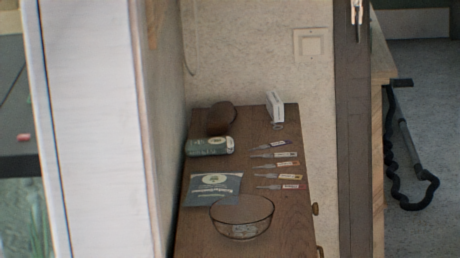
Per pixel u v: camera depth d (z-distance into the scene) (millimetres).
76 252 1735
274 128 2464
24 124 2089
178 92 2423
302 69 2611
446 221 4188
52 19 1562
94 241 1728
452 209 4280
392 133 4954
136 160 1672
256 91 2626
